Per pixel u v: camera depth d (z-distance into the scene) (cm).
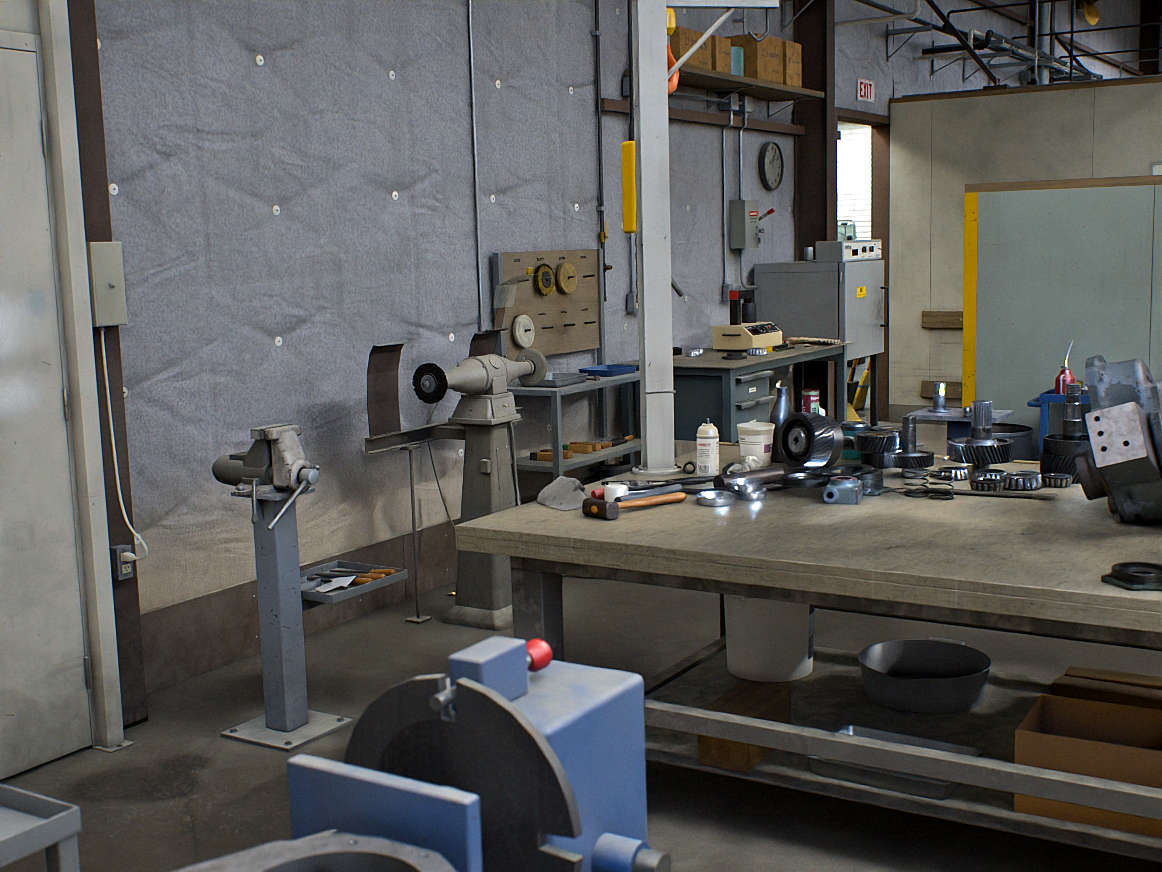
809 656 422.9
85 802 391.5
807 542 326.5
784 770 348.9
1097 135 1016.7
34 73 403.2
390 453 594.9
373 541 588.3
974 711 387.9
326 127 551.1
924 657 419.1
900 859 342.0
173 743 436.6
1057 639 521.3
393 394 551.2
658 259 419.0
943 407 570.8
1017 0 1395.0
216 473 439.7
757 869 338.7
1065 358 603.9
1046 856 341.4
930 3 1071.0
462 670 165.5
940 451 974.3
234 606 519.1
